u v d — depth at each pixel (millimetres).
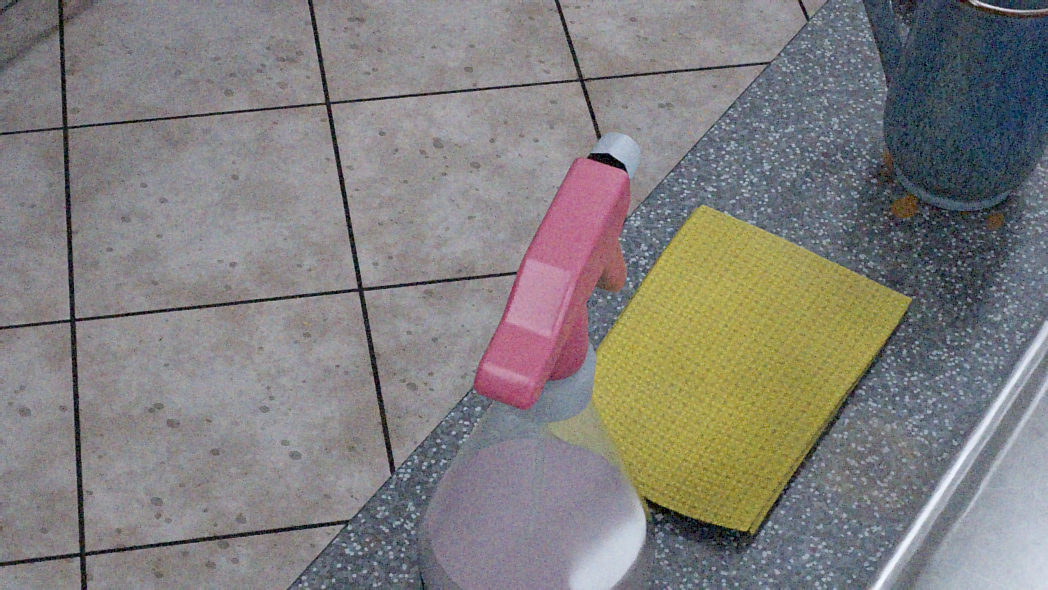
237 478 1949
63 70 2356
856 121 1020
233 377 2037
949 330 923
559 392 686
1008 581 824
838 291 926
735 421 867
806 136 1011
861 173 994
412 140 2293
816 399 876
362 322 2097
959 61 907
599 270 679
